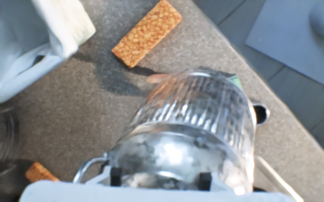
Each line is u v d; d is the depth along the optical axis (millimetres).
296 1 1335
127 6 537
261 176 609
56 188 235
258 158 597
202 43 544
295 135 578
